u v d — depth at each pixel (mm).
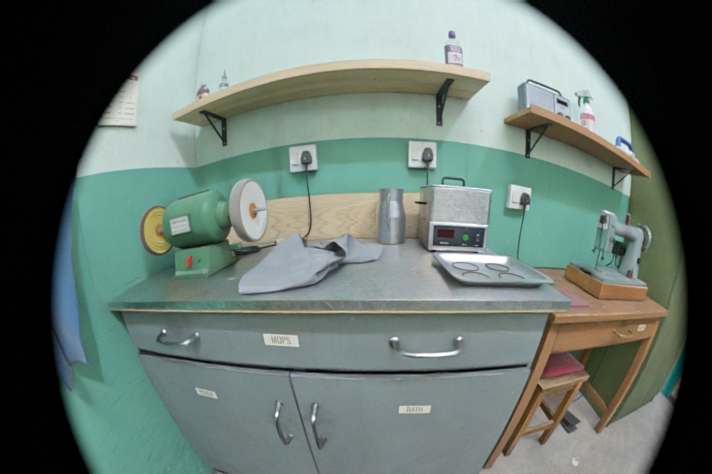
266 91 528
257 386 479
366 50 558
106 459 289
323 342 420
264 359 445
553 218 771
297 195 790
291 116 666
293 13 467
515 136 655
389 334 408
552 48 436
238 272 510
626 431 722
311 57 567
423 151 685
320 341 420
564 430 897
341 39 536
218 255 523
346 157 732
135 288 462
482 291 378
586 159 637
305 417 515
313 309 364
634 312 465
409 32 515
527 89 499
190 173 696
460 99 621
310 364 444
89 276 317
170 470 545
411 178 756
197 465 699
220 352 445
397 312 363
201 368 470
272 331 415
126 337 458
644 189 531
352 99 643
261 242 847
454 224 583
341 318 398
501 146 679
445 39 516
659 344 545
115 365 405
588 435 818
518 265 487
